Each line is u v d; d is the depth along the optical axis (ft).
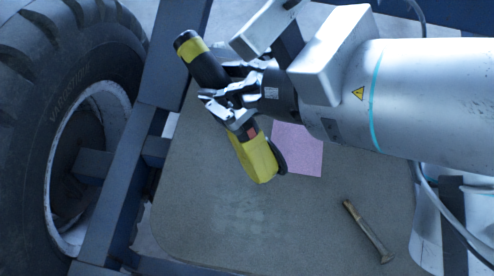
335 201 2.455
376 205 2.441
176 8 2.840
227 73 1.535
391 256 2.129
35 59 2.032
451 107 0.653
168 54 2.935
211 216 2.390
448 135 0.674
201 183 2.510
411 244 1.078
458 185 0.887
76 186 3.355
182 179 2.523
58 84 2.285
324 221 2.382
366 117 0.817
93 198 4.043
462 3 2.485
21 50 1.941
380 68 0.783
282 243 2.304
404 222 2.376
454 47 0.688
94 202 4.009
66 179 2.935
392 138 0.792
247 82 1.230
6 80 1.849
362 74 0.814
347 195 2.478
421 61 0.717
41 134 2.192
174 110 3.038
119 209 2.581
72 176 3.250
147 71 2.988
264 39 0.898
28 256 2.196
